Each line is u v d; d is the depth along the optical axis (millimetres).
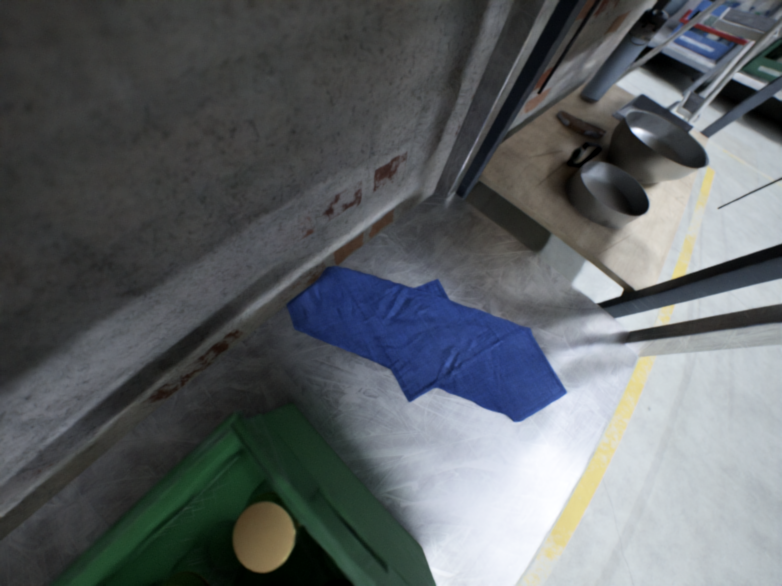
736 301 746
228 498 269
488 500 286
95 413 273
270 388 326
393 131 313
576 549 459
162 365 323
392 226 449
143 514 138
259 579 239
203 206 201
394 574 170
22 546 228
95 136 118
